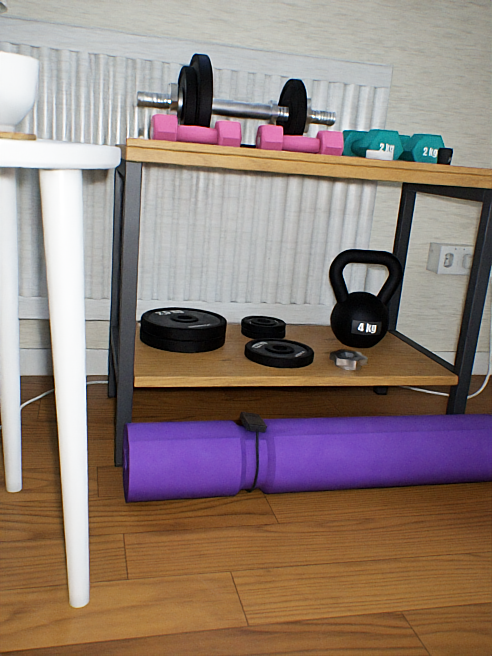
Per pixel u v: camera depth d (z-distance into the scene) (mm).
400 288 1408
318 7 1350
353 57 1395
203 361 1110
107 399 1311
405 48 1416
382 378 1115
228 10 1311
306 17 1350
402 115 1454
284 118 1170
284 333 1288
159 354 1127
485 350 1674
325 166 991
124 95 1217
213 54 1232
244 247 1348
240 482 939
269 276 1380
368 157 1071
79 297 643
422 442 1012
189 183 1287
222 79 1249
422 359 1231
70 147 558
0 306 852
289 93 1171
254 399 1378
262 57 1254
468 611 777
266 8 1327
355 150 1226
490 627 754
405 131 1466
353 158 998
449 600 793
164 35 1296
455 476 1038
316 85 1299
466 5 1422
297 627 725
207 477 920
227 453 928
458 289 1608
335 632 723
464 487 1076
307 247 1381
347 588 798
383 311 1249
